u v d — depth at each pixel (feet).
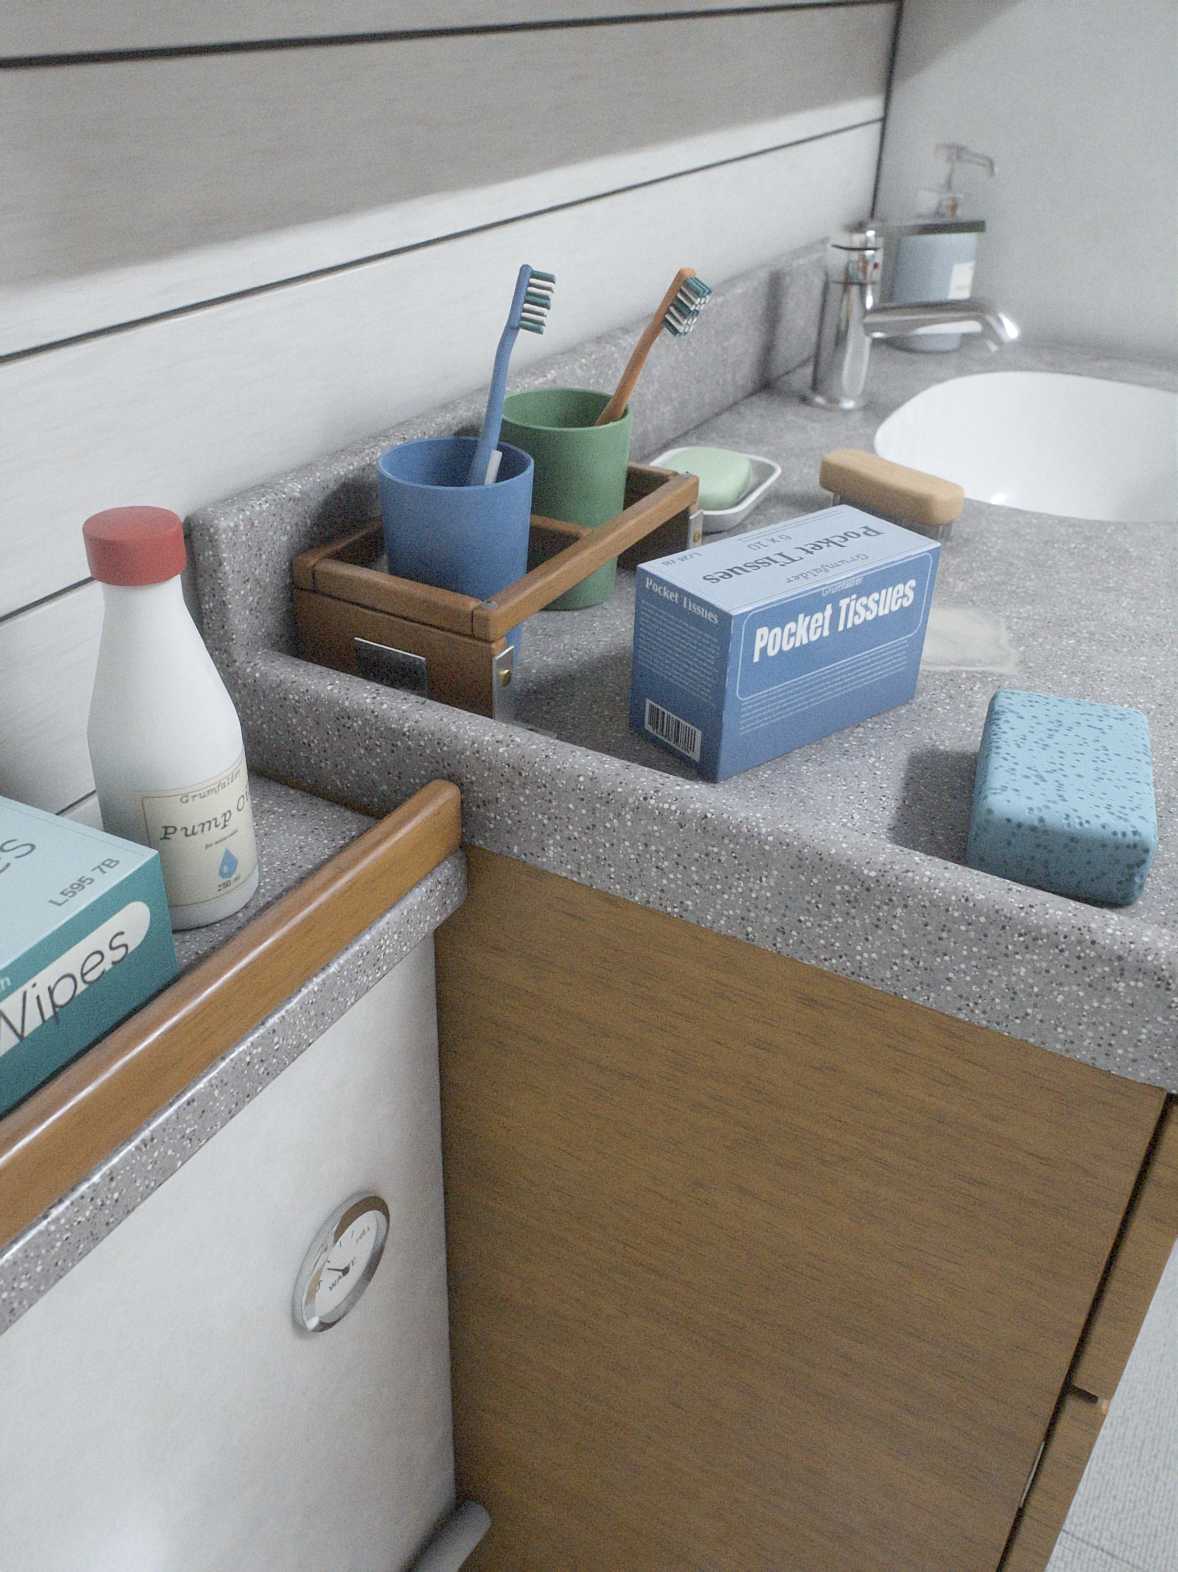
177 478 1.902
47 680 1.798
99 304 1.699
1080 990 1.558
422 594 1.951
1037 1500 2.013
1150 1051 1.550
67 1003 1.489
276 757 2.065
